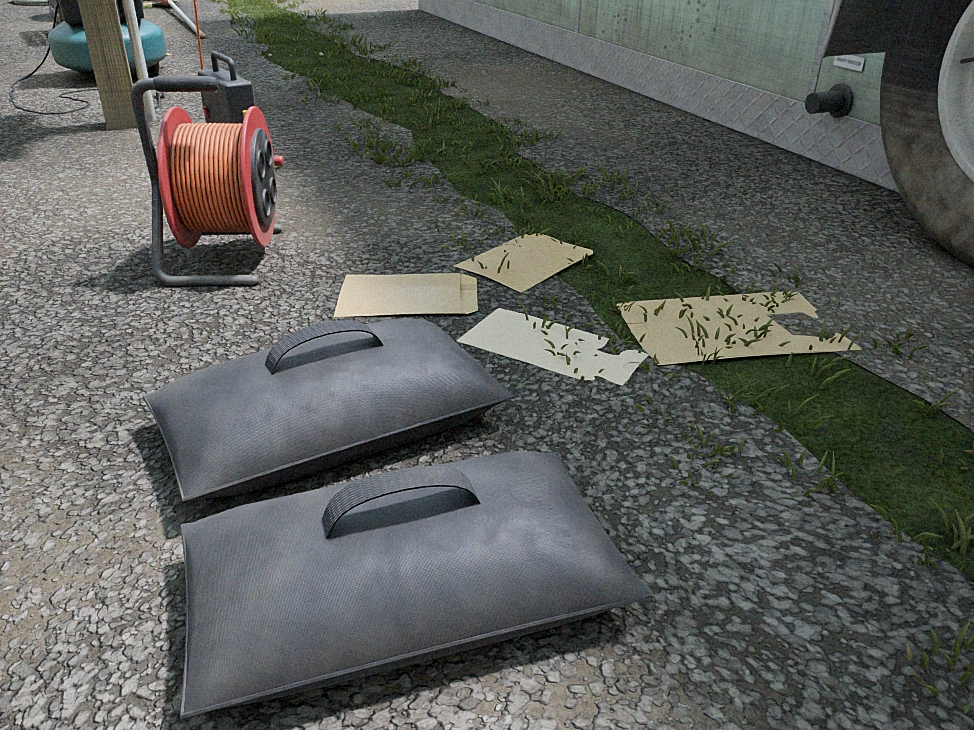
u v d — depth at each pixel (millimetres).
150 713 655
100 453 954
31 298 1307
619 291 1362
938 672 699
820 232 1605
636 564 807
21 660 698
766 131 2166
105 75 2141
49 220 1609
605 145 2133
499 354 1168
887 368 1147
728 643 724
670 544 832
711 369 1143
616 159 2023
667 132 2256
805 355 1181
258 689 621
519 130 2178
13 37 3502
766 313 1292
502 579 680
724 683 687
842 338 1206
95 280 1369
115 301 1301
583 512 755
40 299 1304
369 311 1276
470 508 719
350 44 3453
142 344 1181
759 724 653
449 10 4067
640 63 2638
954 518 876
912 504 895
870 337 1227
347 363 936
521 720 654
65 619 738
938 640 720
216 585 670
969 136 1448
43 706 660
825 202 1761
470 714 658
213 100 1877
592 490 906
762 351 1175
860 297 1348
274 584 653
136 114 1278
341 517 711
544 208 1712
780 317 1281
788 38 2038
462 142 2149
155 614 744
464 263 1447
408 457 954
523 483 761
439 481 702
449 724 650
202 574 696
